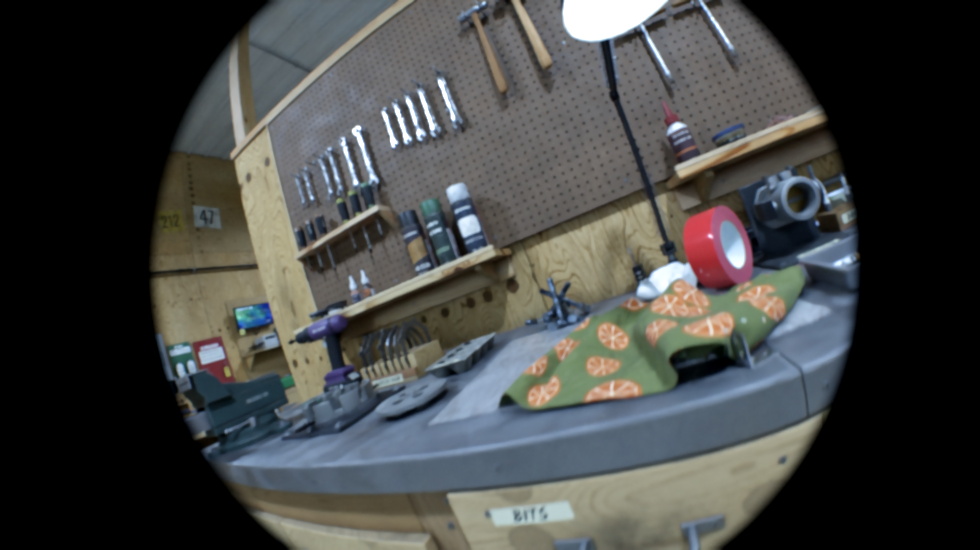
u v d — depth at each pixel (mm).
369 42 1027
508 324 953
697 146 731
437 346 827
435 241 890
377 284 1075
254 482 441
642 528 241
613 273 843
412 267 1023
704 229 448
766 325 256
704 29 696
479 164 922
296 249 1192
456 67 925
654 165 768
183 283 2538
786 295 287
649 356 327
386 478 331
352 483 351
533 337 691
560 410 305
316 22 2272
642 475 239
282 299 1289
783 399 202
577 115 821
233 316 2912
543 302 912
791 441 199
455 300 1007
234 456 518
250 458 480
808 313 265
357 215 1023
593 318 465
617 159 797
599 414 268
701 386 243
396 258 1041
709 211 463
